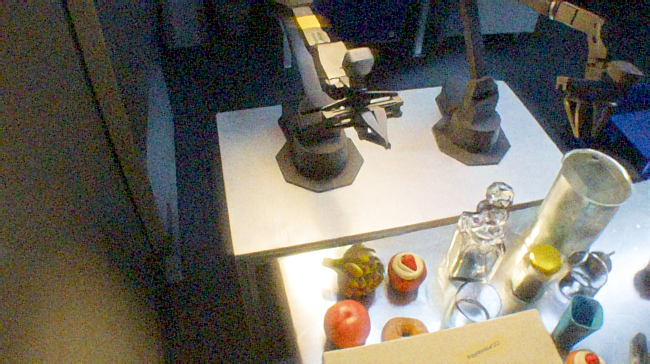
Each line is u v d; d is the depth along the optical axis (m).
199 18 3.021
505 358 0.677
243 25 3.134
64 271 0.824
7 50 0.695
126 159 1.350
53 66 0.920
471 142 1.203
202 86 2.771
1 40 0.674
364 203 1.108
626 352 0.811
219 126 1.280
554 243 0.905
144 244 1.623
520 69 3.025
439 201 1.119
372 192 1.132
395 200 1.117
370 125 0.802
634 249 0.981
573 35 3.416
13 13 0.728
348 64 0.803
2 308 0.566
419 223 1.074
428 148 1.245
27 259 0.675
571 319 0.758
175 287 1.851
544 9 0.897
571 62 3.133
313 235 1.041
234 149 1.219
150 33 1.979
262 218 1.069
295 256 0.955
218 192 2.206
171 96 2.699
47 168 0.822
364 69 0.827
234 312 1.788
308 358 0.808
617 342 0.827
